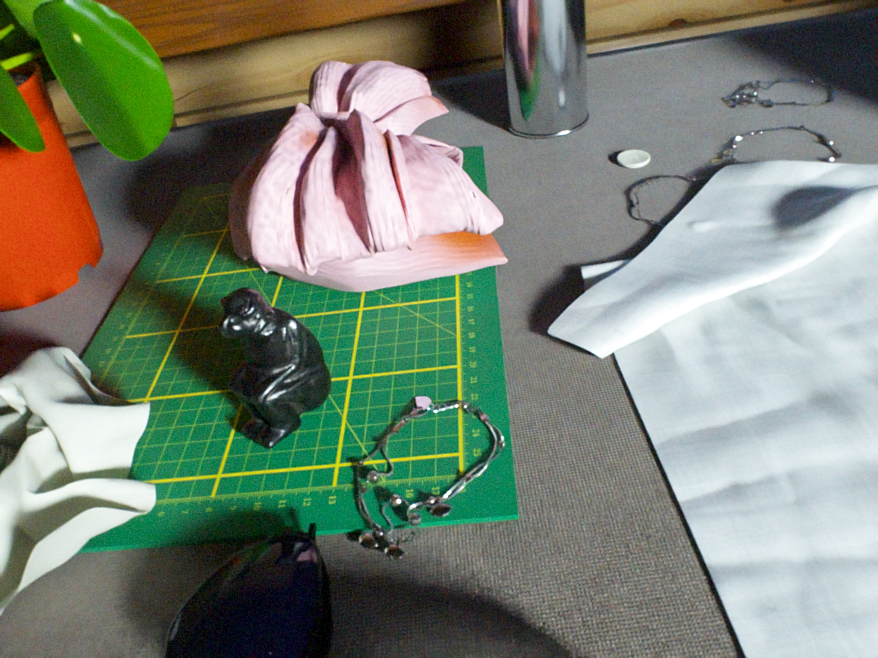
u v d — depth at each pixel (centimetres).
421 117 39.4
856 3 120.9
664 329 30.1
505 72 45.7
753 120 44.1
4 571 23.6
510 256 36.5
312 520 25.0
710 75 50.4
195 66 120.2
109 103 36.2
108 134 35.3
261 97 126.7
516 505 24.1
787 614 19.9
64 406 25.6
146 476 27.9
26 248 38.1
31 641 23.2
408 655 20.9
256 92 125.2
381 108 37.1
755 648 19.3
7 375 26.7
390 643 21.3
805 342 28.1
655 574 21.6
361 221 27.2
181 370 32.9
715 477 23.9
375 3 82.3
